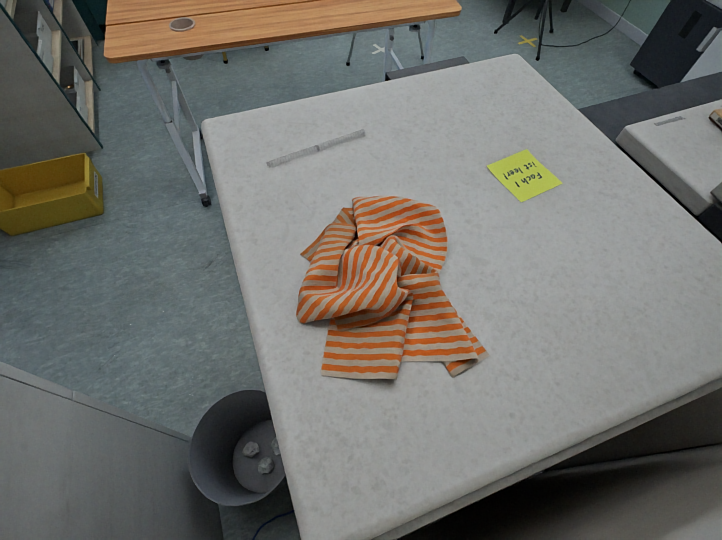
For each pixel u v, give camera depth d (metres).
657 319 0.420
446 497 0.330
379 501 0.326
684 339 0.408
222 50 1.279
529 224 0.488
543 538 0.523
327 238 0.446
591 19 2.781
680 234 0.482
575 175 0.535
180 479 0.960
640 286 0.442
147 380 1.368
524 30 2.690
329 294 0.410
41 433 0.551
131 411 1.311
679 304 0.430
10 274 1.590
